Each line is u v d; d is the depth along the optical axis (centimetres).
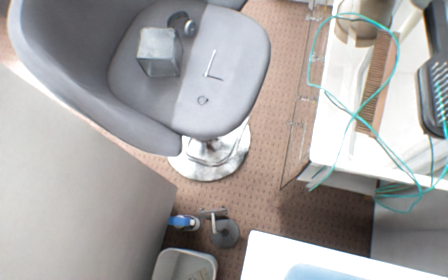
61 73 49.9
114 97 67.9
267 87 136.8
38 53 48.6
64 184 48.6
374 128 43.1
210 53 68.5
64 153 47.1
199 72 67.2
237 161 125.9
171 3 74.6
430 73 43.5
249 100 65.2
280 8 149.4
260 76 66.9
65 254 52.8
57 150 45.3
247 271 34.0
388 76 45.4
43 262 47.4
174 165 128.0
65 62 59.6
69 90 48.9
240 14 72.1
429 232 78.8
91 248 61.5
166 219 112.7
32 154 40.6
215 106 64.6
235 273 114.0
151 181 88.4
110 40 71.5
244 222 119.5
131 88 67.8
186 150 105.3
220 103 64.8
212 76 66.7
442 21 46.3
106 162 60.4
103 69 70.2
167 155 59.9
